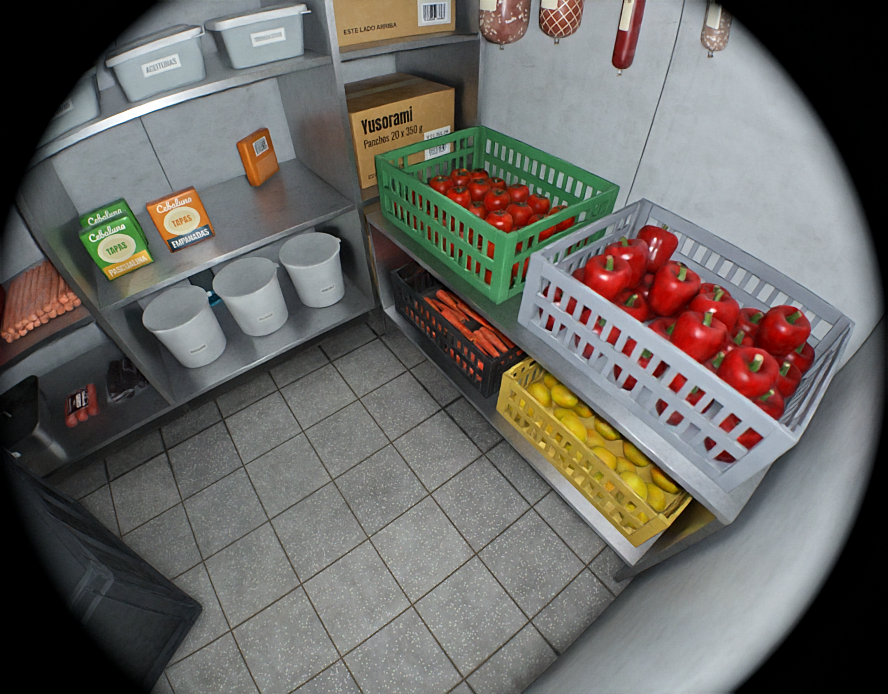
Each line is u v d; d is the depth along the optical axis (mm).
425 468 1130
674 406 582
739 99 624
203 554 969
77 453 1005
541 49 901
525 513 1042
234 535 1005
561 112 954
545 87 952
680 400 568
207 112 1086
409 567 958
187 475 1115
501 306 844
